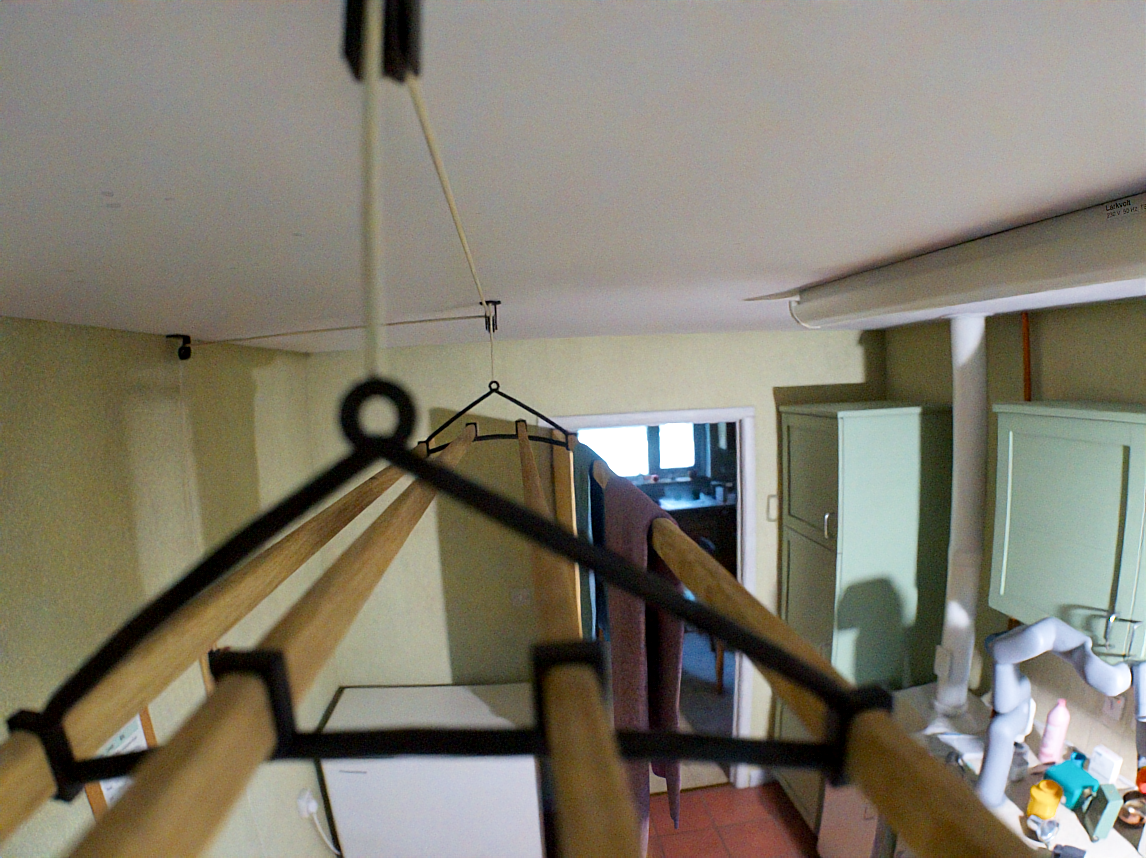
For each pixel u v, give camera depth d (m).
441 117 0.399
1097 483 1.373
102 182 0.416
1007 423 1.743
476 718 2.501
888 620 2.422
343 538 2.827
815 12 0.270
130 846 0.100
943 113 0.380
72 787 0.187
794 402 2.949
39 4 0.186
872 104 0.378
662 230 0.780
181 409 1.610
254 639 1.962
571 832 0.116
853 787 2.146
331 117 0.378
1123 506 1.276
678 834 2.723
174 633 0.308
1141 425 1.208
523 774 2.333
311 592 0.274
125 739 1.133
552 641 0.207
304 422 2.711
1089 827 1.212
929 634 2.445
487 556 2.882
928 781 0.158
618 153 0.492
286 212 0.584
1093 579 1.373
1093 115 0.337
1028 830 1.319
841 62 0.322
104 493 1.217
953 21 0.259
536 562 0.320
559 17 0.282
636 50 0.319
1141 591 1.187
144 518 1.378
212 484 1.778
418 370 2.809
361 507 0.774
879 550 2.397
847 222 0.731
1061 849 1.144
